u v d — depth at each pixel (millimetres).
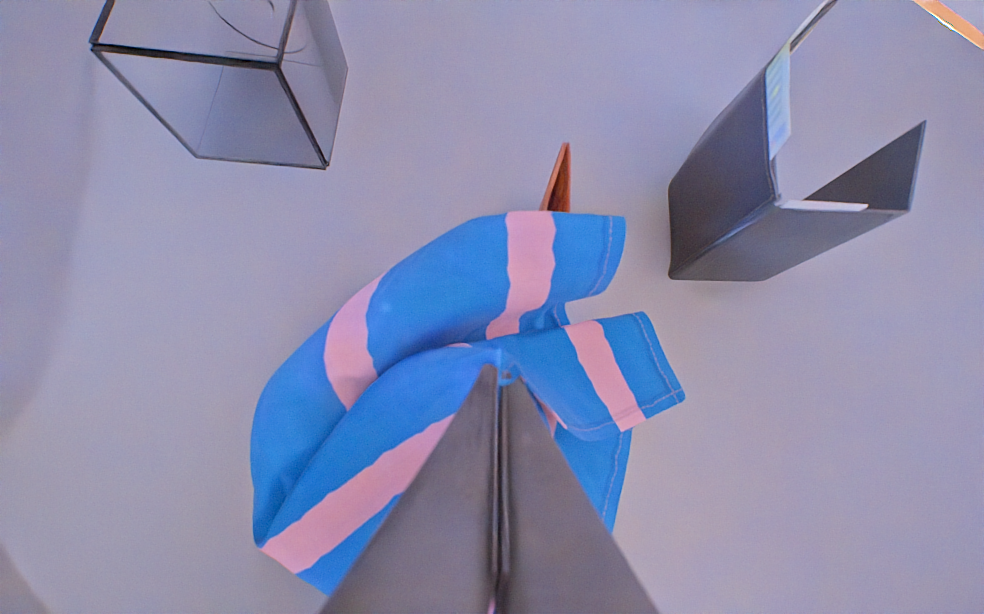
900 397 245
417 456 185
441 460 98
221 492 197
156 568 186
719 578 207
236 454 202
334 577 173
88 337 211
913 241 279
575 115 282
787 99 167
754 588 207
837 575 213
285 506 175
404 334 169
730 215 196
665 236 261
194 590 185
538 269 171
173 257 227
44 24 262
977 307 268
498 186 260
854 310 259
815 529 218
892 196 188
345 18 287
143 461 197
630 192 268
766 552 212
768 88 183
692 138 286
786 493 222
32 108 245
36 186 231
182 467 198
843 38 330
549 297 182
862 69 322
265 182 245
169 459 199
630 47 305
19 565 181
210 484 197
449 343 208
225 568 188
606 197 265
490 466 100
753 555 211
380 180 253
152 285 222
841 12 339
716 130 221
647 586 203
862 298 262
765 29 325
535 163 268
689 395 233
